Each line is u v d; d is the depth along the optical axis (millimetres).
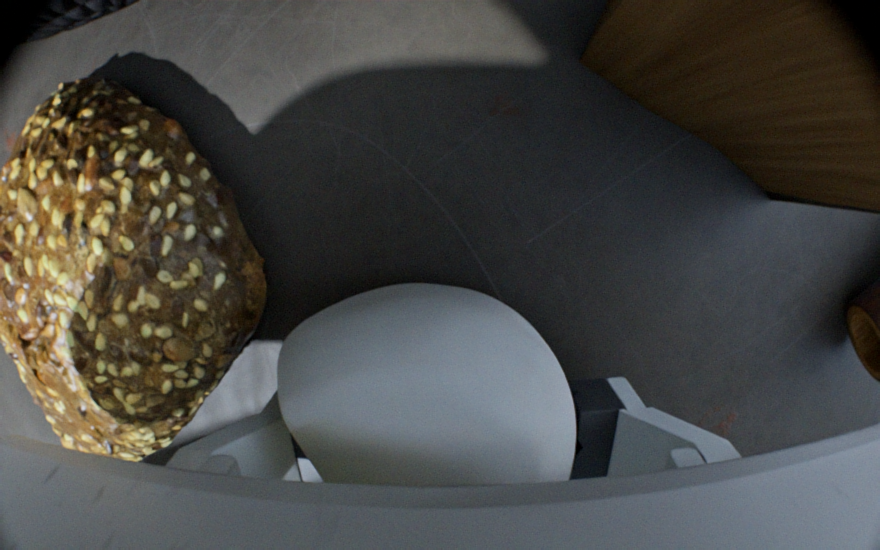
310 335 77
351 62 95
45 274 72
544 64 93
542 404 76
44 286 72
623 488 53
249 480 57
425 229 107
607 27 65
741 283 105
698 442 72
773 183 87
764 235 101
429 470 76
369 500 53
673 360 113
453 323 75
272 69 95
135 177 79
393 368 70
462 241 107
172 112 99
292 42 93
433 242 107
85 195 73
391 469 76
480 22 90
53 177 70
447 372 71
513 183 102
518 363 75
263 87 97
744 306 107
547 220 104
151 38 91
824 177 63
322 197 105
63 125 72
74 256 73
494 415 72
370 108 98
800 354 110
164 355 87
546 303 110
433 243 107
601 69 88
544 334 113
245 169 104
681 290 107
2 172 70
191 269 85
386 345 72
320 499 53
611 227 104
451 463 76
